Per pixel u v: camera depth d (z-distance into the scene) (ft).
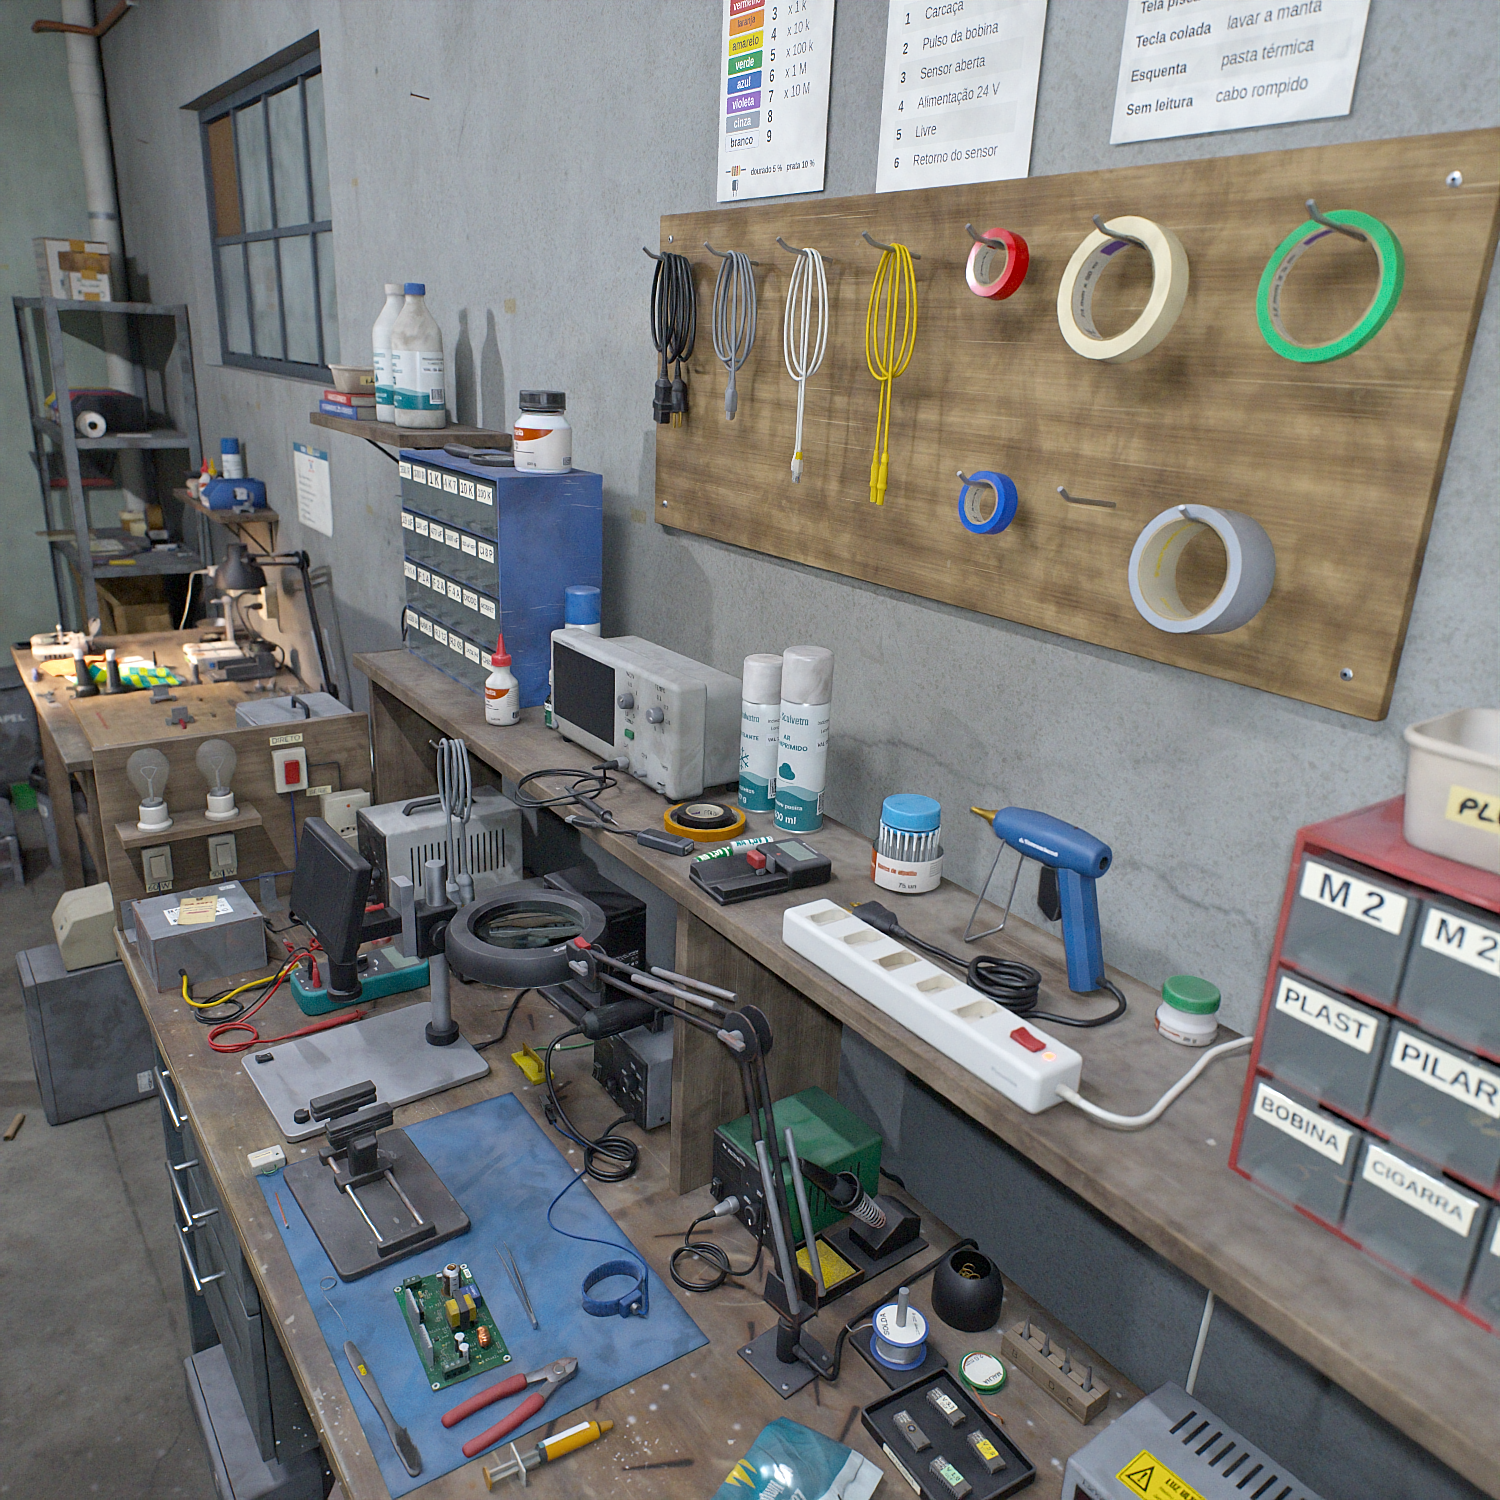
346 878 4.516
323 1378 3.601
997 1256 4.450
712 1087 4.363
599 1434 3.423
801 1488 3.206
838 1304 3.968
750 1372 3.691
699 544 5.364
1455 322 2.652
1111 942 3.777
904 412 4.100
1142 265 3.265
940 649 4.205
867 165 4.138
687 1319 3.870
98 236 14.711
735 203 4.774
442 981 5.146
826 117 4.241
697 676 4.674
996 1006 3.055
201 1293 5.790
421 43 6.957
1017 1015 3.215
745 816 4.519
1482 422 2.684
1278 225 2.942
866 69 4.073
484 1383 3.601
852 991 3.326
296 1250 4.081
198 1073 5.018
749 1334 3.831
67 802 12.282
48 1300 7.396
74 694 10.426
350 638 9.860
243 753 6.235
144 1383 6.854
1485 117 2.591
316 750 6.456
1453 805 2.241
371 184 7.933
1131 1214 2.551
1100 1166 2.656
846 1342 3.819
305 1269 4.001
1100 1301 4.055
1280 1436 3.543
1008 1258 4.402
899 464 4.159
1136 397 3.342
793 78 4.352
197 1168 6.170
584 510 5.570
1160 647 3.402
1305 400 2.952
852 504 4.394
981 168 3.708
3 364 14.798
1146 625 3.429
